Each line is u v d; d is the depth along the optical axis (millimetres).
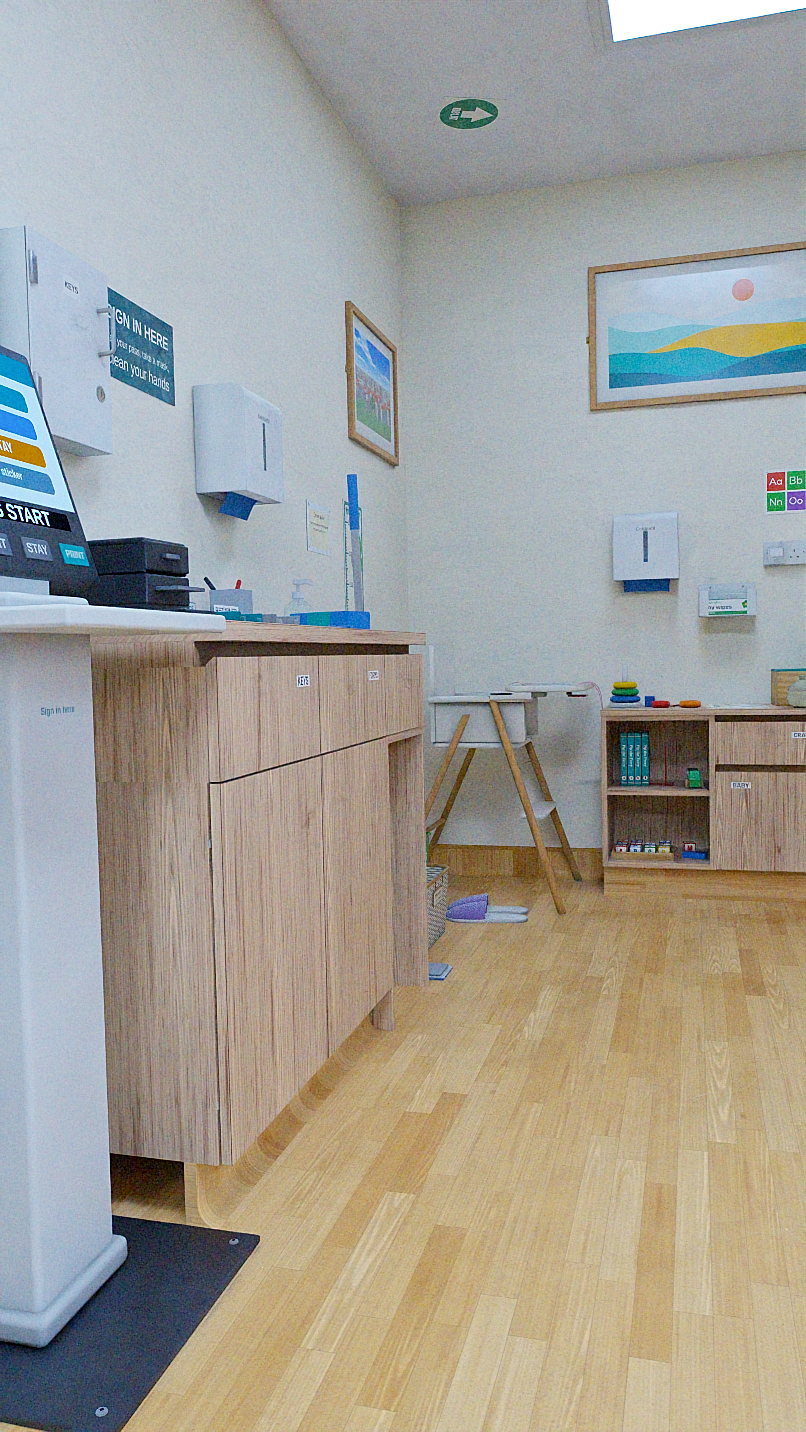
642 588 3901
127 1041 1630
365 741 2258
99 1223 1460
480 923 3405
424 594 4171
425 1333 1349
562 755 4059
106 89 2049
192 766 1574
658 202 3852
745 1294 1416
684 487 3883
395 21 2910
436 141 3593
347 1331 1357
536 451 4021
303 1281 1468
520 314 4009
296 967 1856
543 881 4011
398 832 2761
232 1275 1473
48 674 1354
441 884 3214
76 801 1413
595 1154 1820
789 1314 1371
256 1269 1500
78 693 1420
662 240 3856
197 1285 1444
